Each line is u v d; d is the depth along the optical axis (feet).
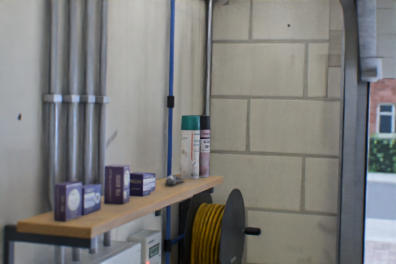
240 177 8.287
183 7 7.229
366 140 7.740
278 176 8.133
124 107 5.754
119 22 5.594
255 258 8.250
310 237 8.026
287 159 8.093
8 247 4.027
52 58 4.416
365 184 7.756
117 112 5.613
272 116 8.134
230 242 7.160
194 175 6.197
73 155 4.704
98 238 5.331
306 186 8.026
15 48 4.091
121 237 5.782
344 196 7.539
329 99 7.915
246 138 8.253
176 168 7.174
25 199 4.257
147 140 6.311
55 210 3.880
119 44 5.608
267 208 8.189
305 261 8.052
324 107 7.930
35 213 4.382
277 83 8.106
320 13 7.920
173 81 6.986
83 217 4.024
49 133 4.439
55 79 4.428
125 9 5.707
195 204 7.198
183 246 7.440
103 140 5.192
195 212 7.207
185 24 7.315
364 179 7.760
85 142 4.939
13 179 4.116
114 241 5.402
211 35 8.044
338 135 7.887
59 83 4.636
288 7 8.039
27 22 4.213
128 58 5.805
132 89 5.914
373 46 7.014
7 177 4.052
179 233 7.303
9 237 4.022
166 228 6.784
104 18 5.156
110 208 4.389
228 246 7.078
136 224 6.109
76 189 3.969
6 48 3.997
